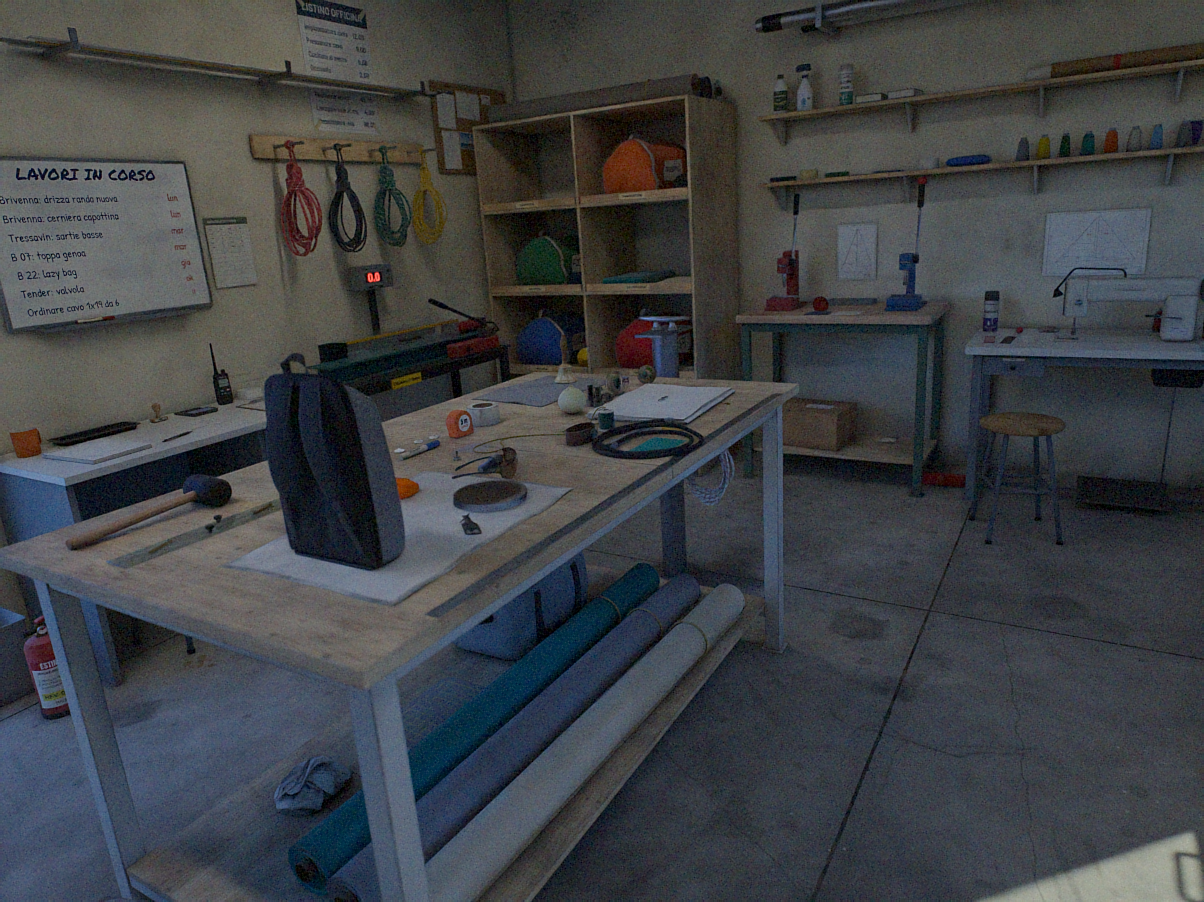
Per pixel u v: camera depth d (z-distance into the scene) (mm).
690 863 1832
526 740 1893
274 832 1782
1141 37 3515
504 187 4950
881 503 3927
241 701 2604
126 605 1297
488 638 2383
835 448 4232
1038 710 2286
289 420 1303
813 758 2152
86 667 1606
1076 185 3776
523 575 1304
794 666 2588
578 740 1853
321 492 1320
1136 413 3893
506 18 5062
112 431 3065
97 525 1629
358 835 1644
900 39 3990
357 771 1966
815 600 3010
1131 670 2444
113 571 1388
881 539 3511
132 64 3153
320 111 3922
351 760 2009
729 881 1776
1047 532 3466
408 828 1175
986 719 2263
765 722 2316
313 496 1331
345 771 1942
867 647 2669
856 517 3774
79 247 3023
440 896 1463
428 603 1188
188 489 1700
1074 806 1923
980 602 2912
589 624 2405
